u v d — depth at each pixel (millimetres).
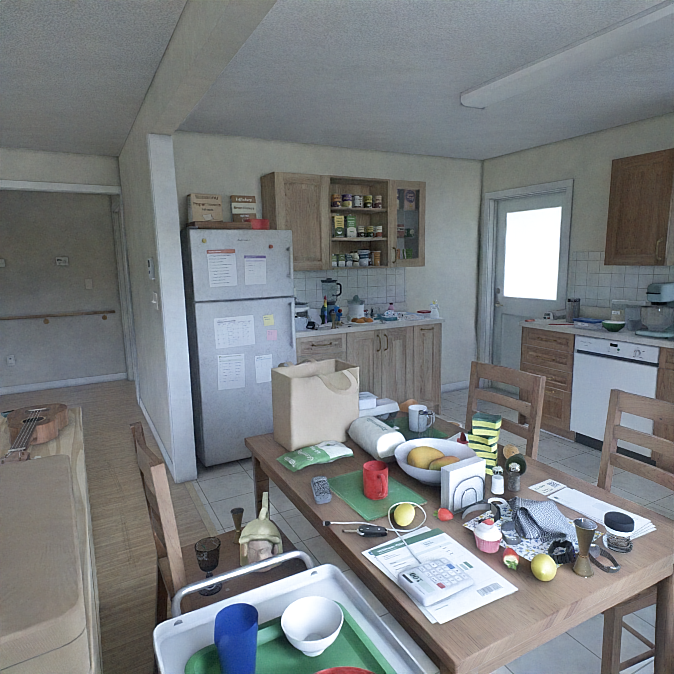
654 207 3391
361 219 4533
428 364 4423
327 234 4051
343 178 4062
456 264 5169
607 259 3708
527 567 1177
